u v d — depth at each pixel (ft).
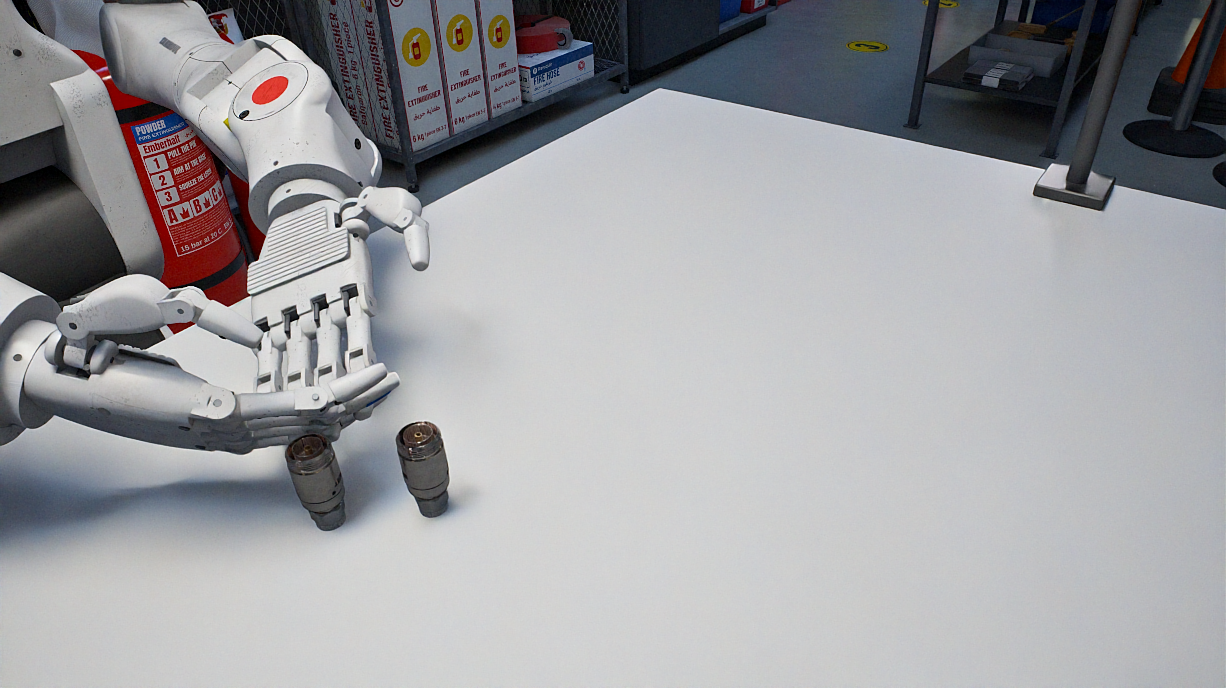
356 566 1.427
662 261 2.254
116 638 1.316
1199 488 1.521
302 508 1.541
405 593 1.378
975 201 2.506
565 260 2.272
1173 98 10.170
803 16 14.487
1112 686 1.205
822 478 1.572
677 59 12.311
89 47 5.308
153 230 2.728
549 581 1.392
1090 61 10.156
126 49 2.576
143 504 1.558
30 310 1.351
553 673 1.251
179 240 5.970
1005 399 1.746
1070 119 10.265
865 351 1.898
